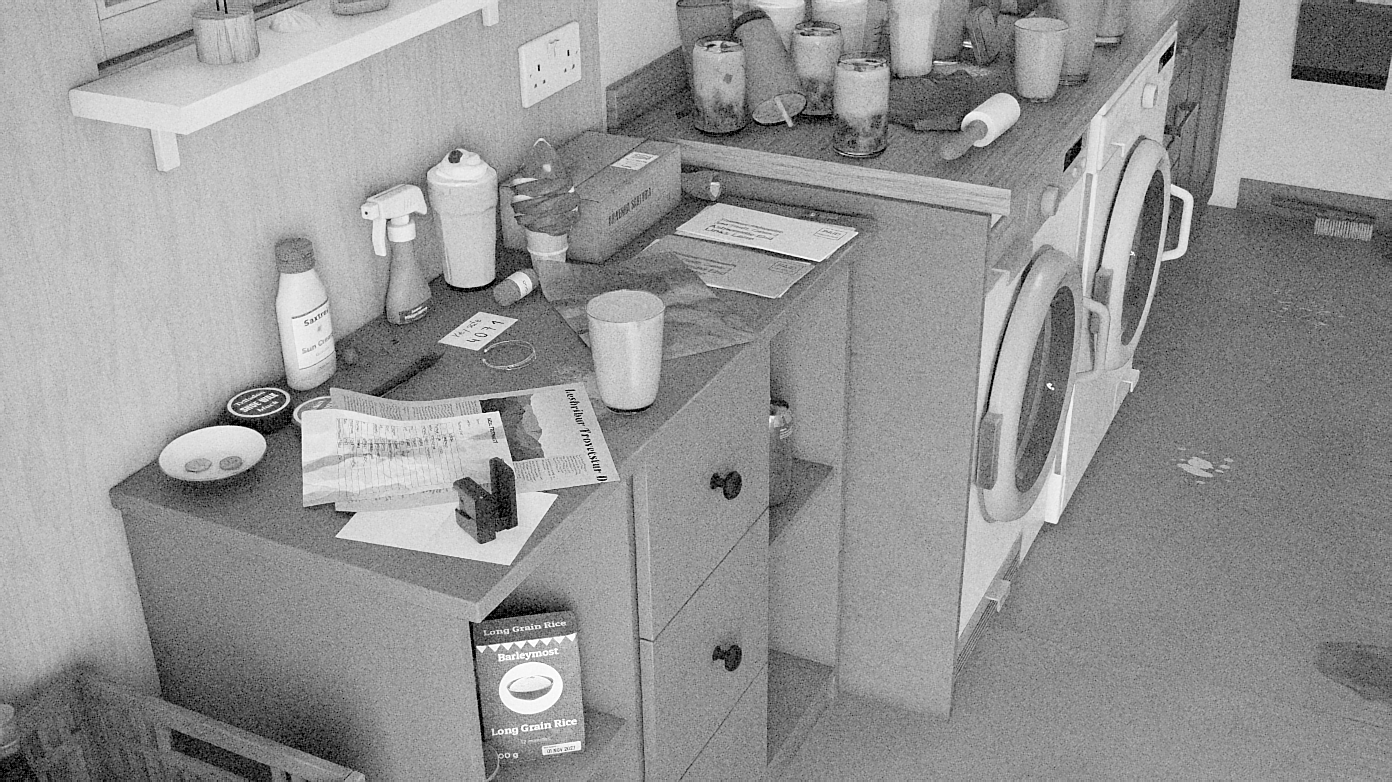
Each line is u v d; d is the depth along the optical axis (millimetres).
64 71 1407
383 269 1907
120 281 1523
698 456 1786
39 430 1468
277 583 1514
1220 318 3812
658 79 2412
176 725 1460
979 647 2686
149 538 1579
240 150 1638
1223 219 4374
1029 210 2343
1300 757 2421
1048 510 2986
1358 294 3923
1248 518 3024
